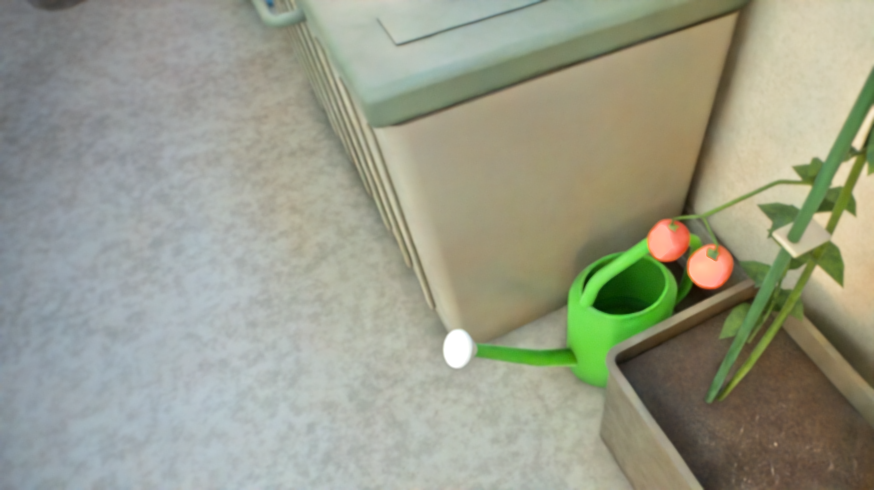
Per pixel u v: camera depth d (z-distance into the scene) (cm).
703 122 71.5
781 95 63.8
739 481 57.5
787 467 58.2
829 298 71.4
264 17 53.9
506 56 49.4
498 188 62.1
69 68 121.4
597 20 51.6
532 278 79.5
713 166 80.4
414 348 86.8
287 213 100.5
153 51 124.7
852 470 58.2
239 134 111.0
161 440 78.8
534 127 57.8
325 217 100.1
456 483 76.3
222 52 124.7
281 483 76.0
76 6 133.6
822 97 59.0
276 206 101.4
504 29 50.5
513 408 81.9
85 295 91.2
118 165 106.4
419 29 50.0
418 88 47.4
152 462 77.2
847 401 62.1
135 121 112.8
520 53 49.8
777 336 66.2
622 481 76.7
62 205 101.1
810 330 63.1
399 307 90.5
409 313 90.0
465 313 77.8
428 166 54.8
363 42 49.3
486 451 78.6
